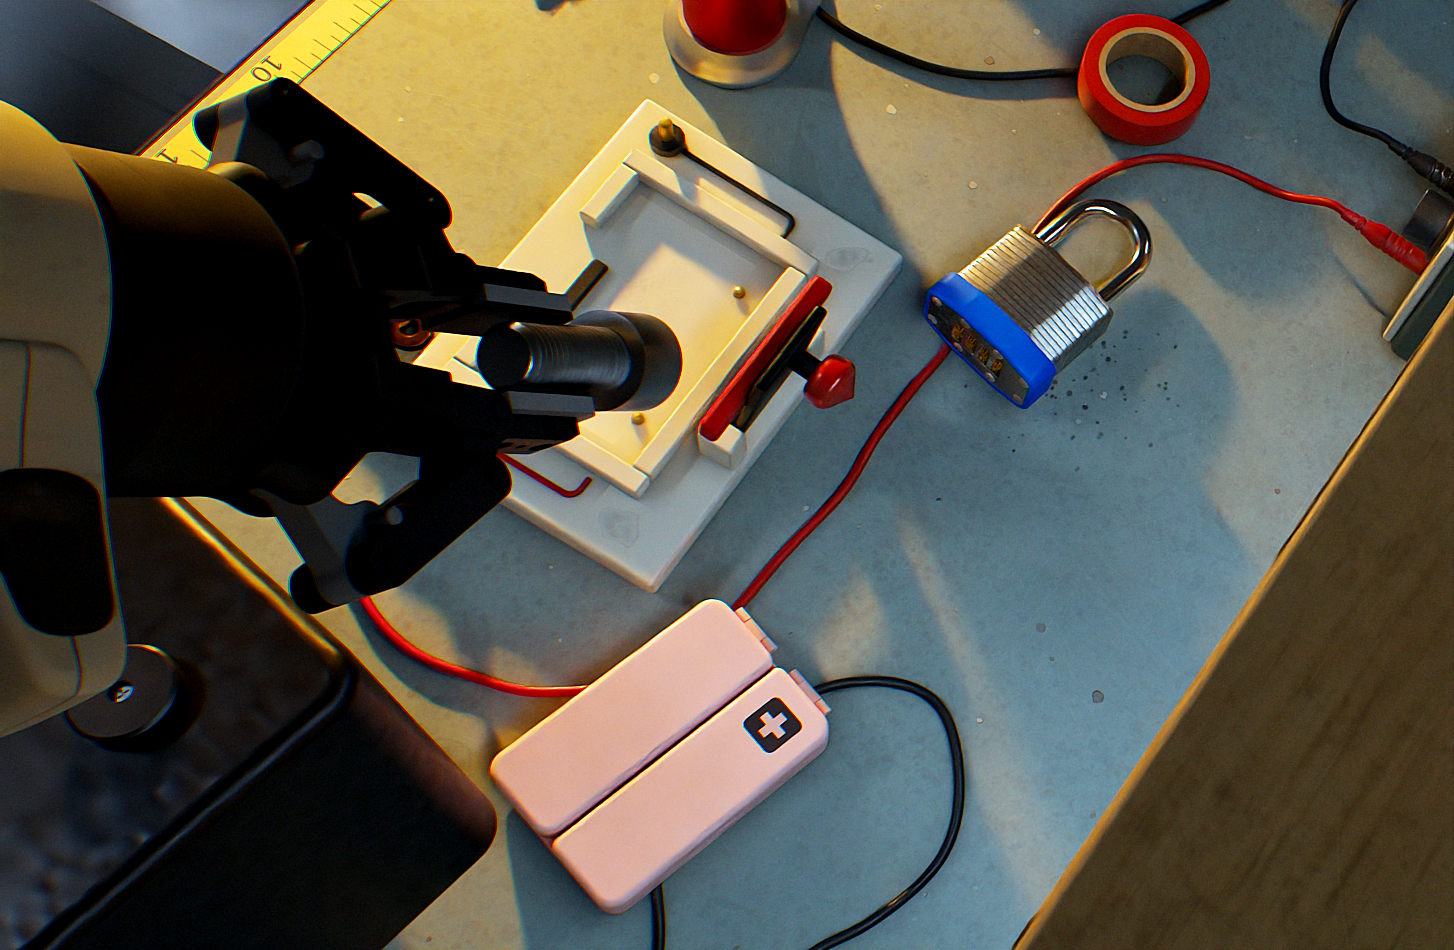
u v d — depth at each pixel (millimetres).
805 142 782
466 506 504
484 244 735
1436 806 316
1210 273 808
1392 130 854
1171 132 811
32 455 369
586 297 721
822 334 720
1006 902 699
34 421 369
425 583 687
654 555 695
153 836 499
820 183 778
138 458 415
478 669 682
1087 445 767
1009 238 761
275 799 522
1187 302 800
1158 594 753
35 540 367
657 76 776
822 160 781
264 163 485
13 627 359
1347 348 811
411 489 516
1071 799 718
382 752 549
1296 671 318
